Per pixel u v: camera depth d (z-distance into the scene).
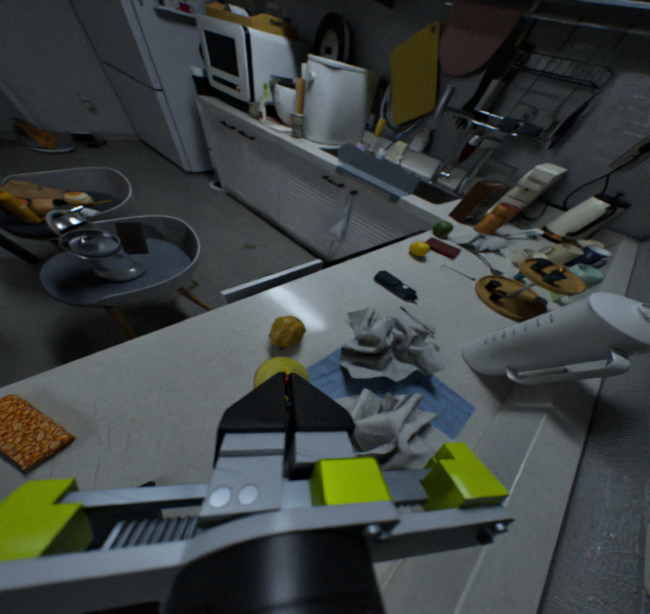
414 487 0.082
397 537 0.068
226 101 1.584
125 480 0.260
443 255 0.728
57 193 1.023
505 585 0.202
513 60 0.809
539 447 0.289
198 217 1.899
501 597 0.196
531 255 0.766
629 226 0.949
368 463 0.077
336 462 0.075
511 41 0.845
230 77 1.353
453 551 0.231
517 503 0.245
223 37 1.220
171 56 1.640
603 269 0.735
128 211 0.999
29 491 0.066
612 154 0.869
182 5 1.454
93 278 0.783
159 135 2.206
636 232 0.946
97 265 0.720
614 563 0.194
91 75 2.142
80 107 2.261
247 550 0.052
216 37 1.252
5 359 0.969
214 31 1.231
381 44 1.134
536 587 0.205
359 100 1.197
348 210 1.256
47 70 1.991
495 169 1.129
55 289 0.730
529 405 0.361
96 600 0.055
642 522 0.206
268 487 0.071
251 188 1.834
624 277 0.674
